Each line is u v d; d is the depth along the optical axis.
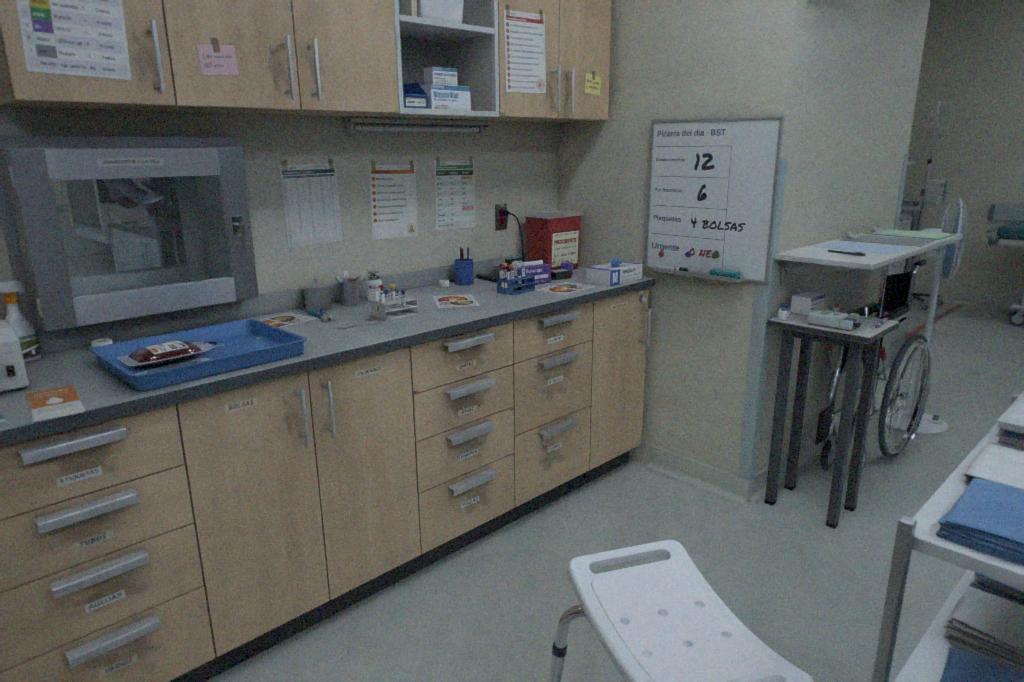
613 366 2.933
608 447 3.027
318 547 2.051
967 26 6.028
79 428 1.536
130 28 1.675
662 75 2.794
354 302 2.502
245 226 2.172
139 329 2.106
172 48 1.748
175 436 1.689
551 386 2.668
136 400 1.587
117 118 1.971
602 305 2.795
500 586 2.363
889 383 3.028
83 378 1.729
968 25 6.022
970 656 1.271
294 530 1.981
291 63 1.925
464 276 2.850
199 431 1.729
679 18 2.692
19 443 1.461
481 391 2.404
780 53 2.446
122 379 1.698
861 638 2.101
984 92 6.037
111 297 1.945
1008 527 1.047
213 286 2.139
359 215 2.585
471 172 2.921
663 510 2.847
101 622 1.652
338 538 2.096
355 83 2.120
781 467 3.103
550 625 2.169
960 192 6.316
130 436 1.615
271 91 1.945
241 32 1.857
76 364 1.843
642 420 3.233
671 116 2.803
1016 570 0.989
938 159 6.387
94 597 1.629
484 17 2.483
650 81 2.839
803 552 2.546
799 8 2.402
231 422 1.783
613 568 2.459
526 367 2.545
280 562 1.969
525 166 3.138
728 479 2.957
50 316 1.850
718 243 2.753
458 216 2.918
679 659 1.363
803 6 2.420
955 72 6.158
